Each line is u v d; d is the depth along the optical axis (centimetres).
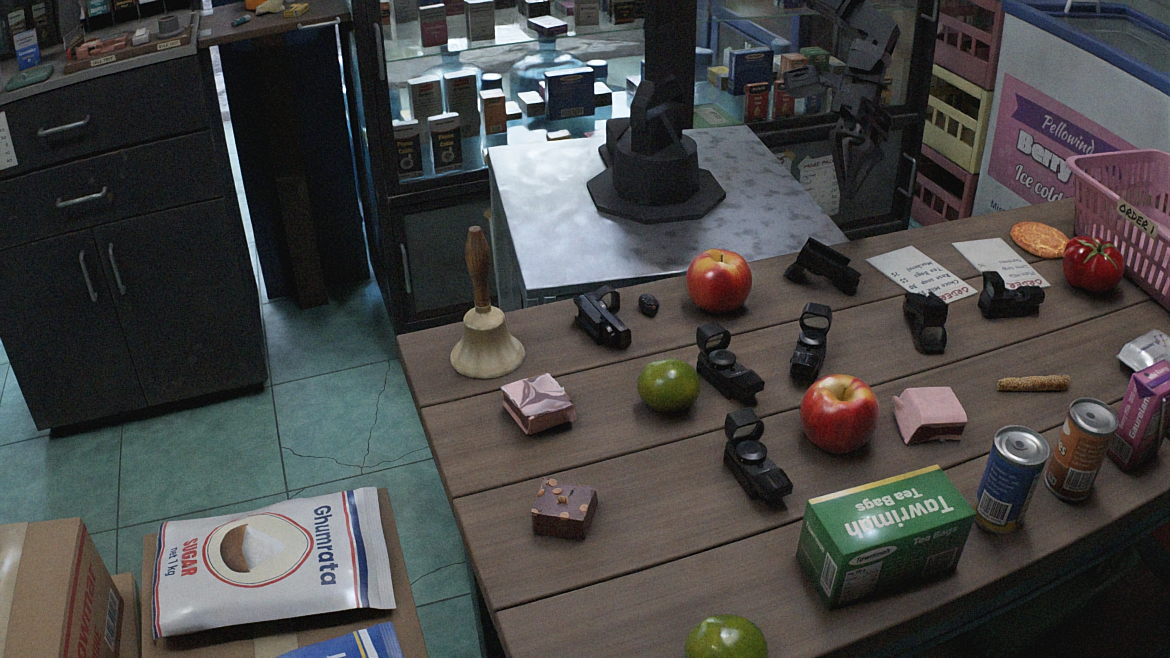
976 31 240.0
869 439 89.9
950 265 117.4
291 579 89.5
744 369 96.1
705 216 138.9
